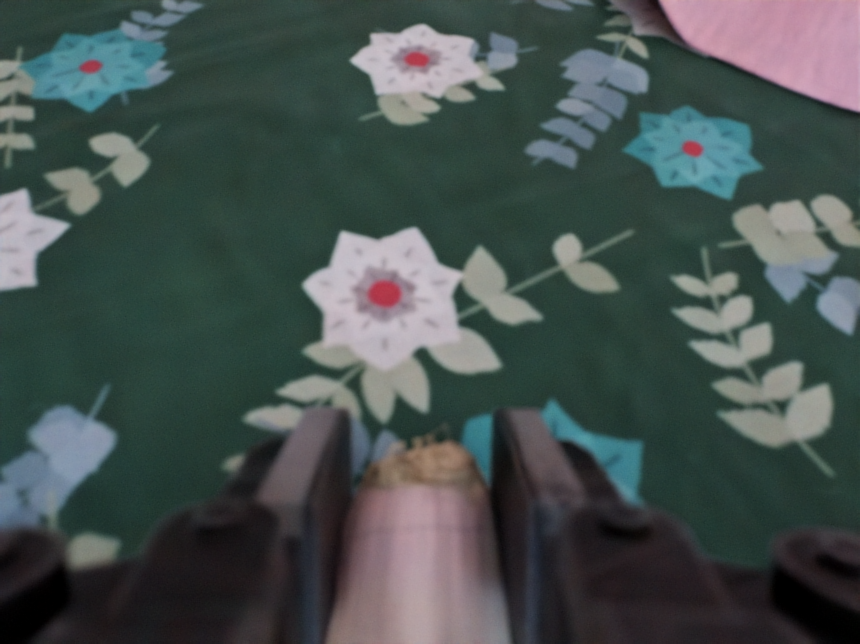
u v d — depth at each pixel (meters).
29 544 0.060
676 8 0.201
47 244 0.151
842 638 0.054
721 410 0.134
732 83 0.196
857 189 0.173
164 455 0.124
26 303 0.142
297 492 0.073
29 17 0.199
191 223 0.156
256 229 0.156
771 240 0.161
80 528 0.116
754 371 0.140
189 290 0.145
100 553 0.114
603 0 0.219
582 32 0.208
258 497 0.072
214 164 0.168
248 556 0.058
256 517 0.065
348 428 0.104
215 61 0.192
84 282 0.145
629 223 0.163
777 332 0.146
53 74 0.185
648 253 0.157
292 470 0.079
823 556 0.059
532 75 0.194
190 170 0.166
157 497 0.119
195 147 0.171
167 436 0.126
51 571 0.056
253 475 0.088
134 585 0.053
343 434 0.097
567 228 0.161
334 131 0.177
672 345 0.143
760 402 0.136
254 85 0.186
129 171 0.165
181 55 0.192
